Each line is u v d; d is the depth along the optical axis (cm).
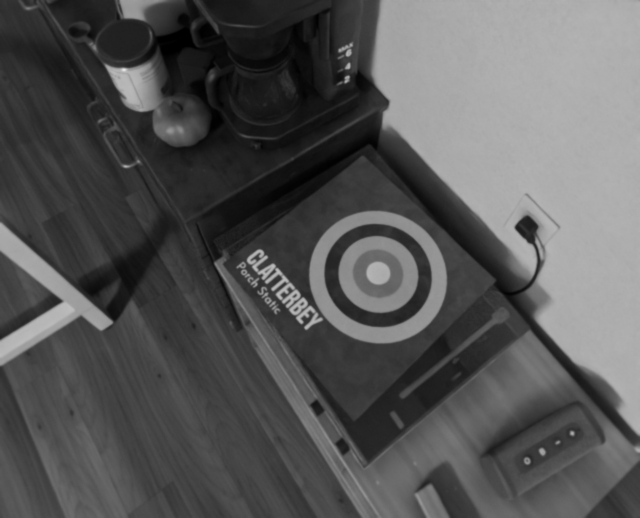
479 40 76.6
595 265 80.5
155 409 157.4
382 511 86.3
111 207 188.1
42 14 162.0
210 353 165.4
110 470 149.6
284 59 89.3
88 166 195.8
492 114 82.6
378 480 88.4
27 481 147.8
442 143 98.9
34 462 150.0
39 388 159.3
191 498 146.9
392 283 90.6
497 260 103.9
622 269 76.1
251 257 92.1
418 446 90.9
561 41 64.7
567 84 67.3
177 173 97.7
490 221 98.8
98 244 181.4
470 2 74.2
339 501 147.5
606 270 79.0
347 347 85.3
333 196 98.2
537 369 97.5
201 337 167.6
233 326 150.4
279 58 89.4
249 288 89.5
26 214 186.0
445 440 91.5
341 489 148.9
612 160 67.5
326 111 100.6
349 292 89.6
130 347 165.6
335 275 91.0
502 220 95.3
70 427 154.5
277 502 147.0
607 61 60.8
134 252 180.4
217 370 163.0
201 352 165.4
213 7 76.3
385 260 92.5
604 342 88.5
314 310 88.0
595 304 85.4
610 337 86.5
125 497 146.6
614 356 88.2
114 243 181.7
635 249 72.0
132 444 152.8
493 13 71.6
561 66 66.6
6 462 149.8
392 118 110.1
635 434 94.8
